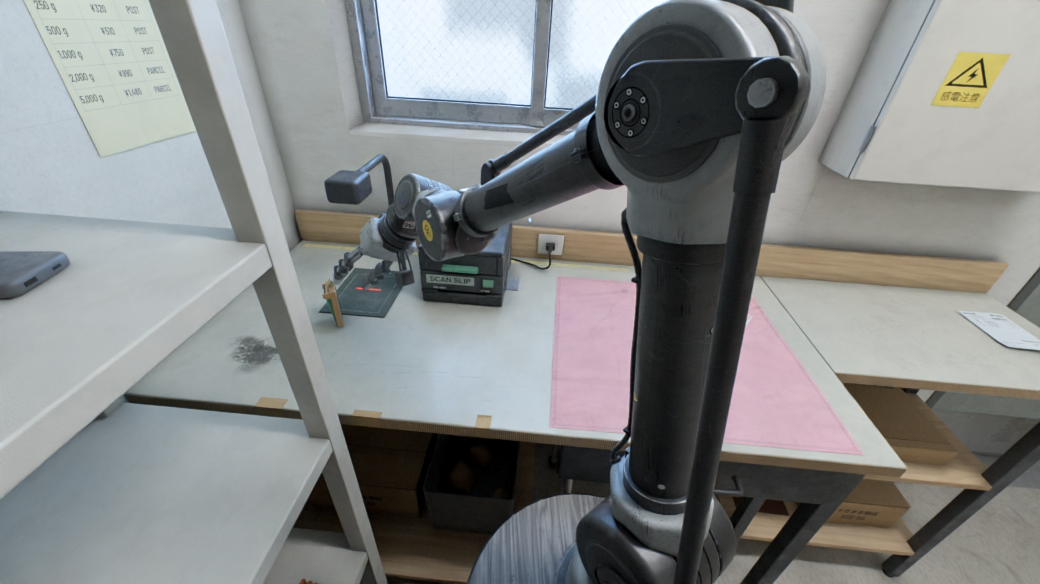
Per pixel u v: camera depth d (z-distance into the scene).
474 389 0.768
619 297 1.044
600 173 0.335
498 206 0.457
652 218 0.280
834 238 1.123
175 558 0.506
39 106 0.585
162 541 0.521
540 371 0.815
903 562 1.267
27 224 0.478
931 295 1.122
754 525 1.281
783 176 1.045
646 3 0.967
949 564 1.365
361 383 0.768
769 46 0.215
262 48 0.979
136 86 0.717
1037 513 1.527
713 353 0.225
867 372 0.855
